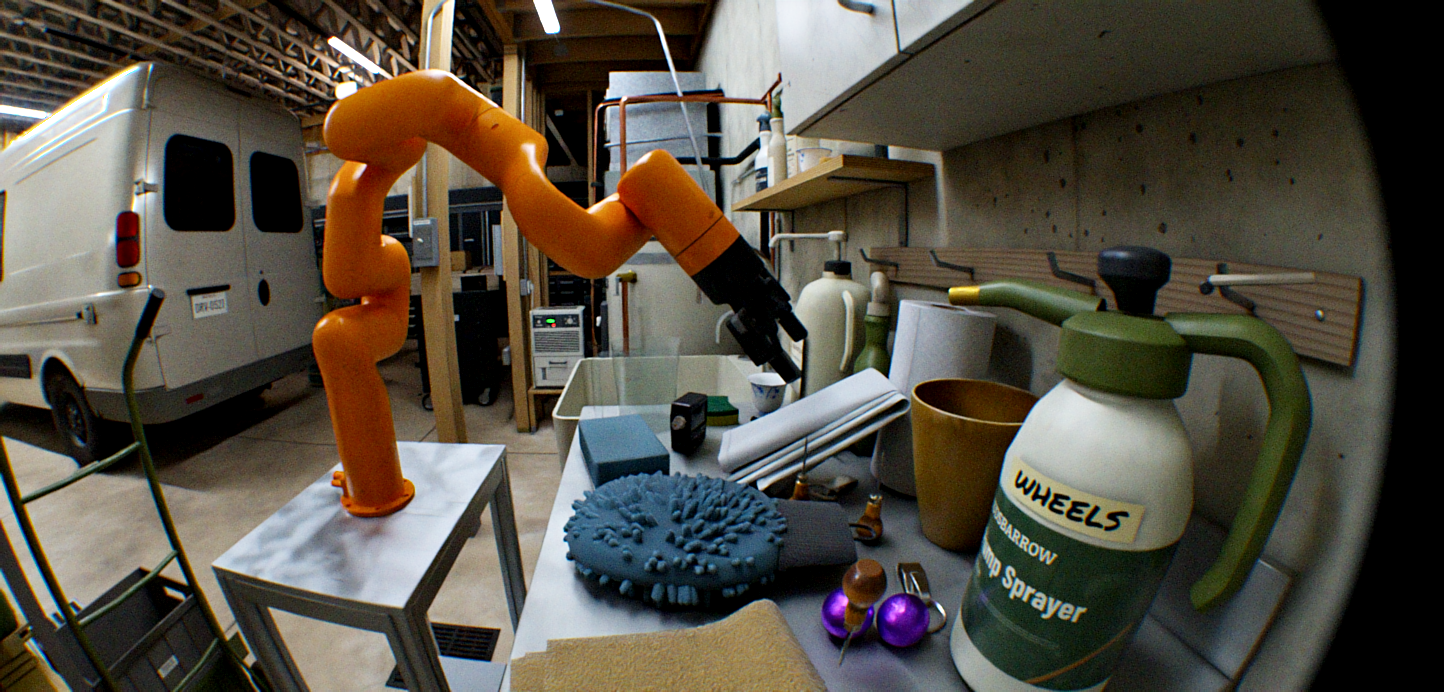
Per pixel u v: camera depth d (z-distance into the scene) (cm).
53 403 167.0
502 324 676.5
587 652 27.9
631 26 249.8
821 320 73.6
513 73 264.1
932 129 48.2
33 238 148.6
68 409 171.4
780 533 38.2
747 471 52.9
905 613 27.0
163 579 75.5
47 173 145.5
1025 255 42.5
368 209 55.6
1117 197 30.1
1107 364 17.2
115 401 165.7
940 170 60.1
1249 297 16.4
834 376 74.5
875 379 53.2
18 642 25.9
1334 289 9.1
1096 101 28.4
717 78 224.0
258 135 254.7
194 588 71.9
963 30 23.6
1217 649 13.8
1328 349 9.7
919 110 42.0
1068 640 16.5
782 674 23.5
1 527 24.2
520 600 91.9
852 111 45.4
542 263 365.9
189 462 219.5
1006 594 20.6
